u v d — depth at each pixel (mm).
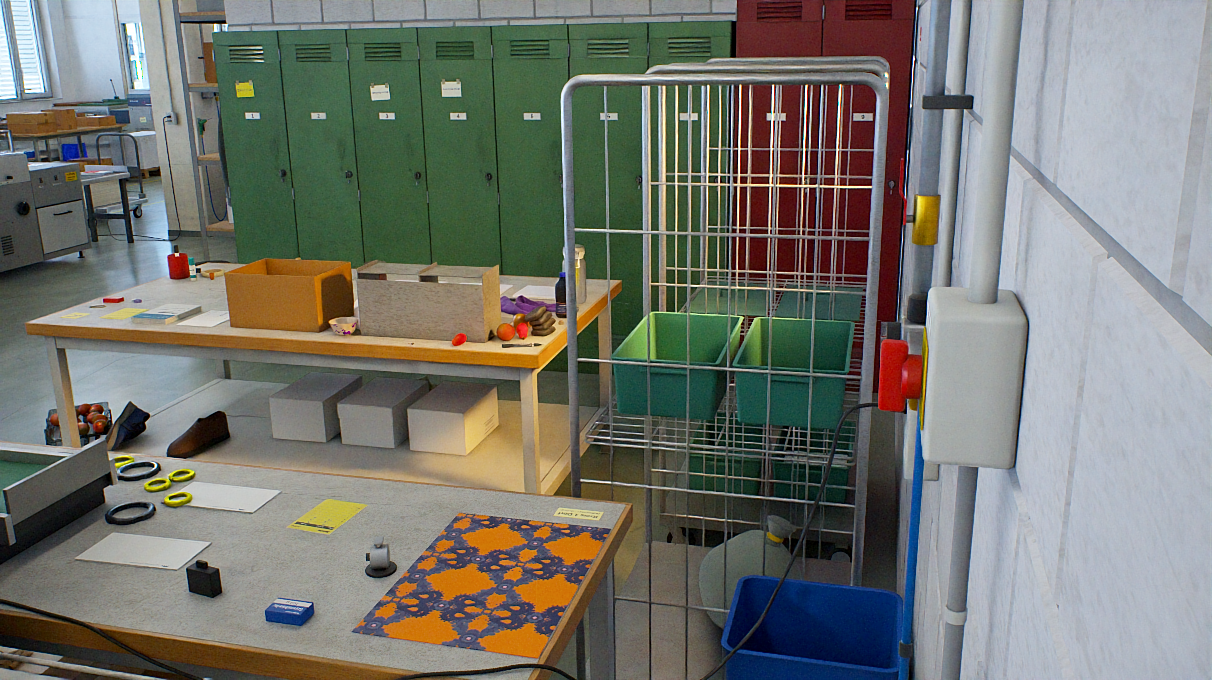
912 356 854
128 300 4135
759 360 2878
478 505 2249
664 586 3050
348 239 5665
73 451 2591
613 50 5019
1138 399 449
